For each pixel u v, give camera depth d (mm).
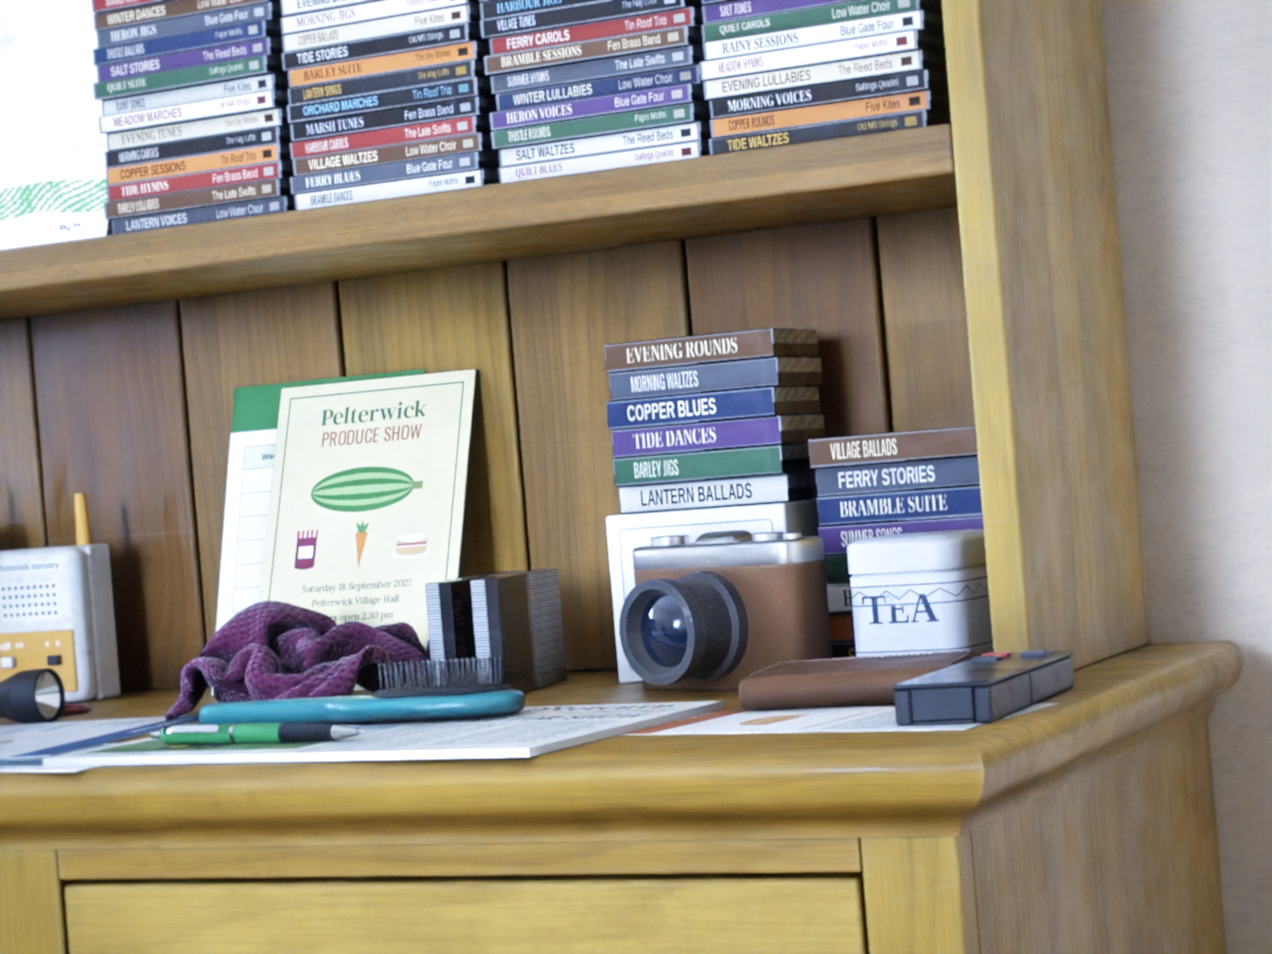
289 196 1600
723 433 1602
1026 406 1422
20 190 1687
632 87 1502
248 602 1814
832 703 1365
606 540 1745
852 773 1182
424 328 1797
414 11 1551
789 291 1685
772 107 1463
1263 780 1628
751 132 1470
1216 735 1639
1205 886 1564
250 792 1315
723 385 1603
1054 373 1471
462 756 1265
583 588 1754
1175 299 1639
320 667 1591
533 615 1642
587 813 1247
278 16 1600
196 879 1374
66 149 1675
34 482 1937
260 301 1850
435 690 1418
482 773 1261
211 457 1871
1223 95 1622
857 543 1471
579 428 1750
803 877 1223
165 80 1623
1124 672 1437
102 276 1638
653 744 1262
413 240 1548
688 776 1216
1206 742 1589
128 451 1901
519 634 1616
